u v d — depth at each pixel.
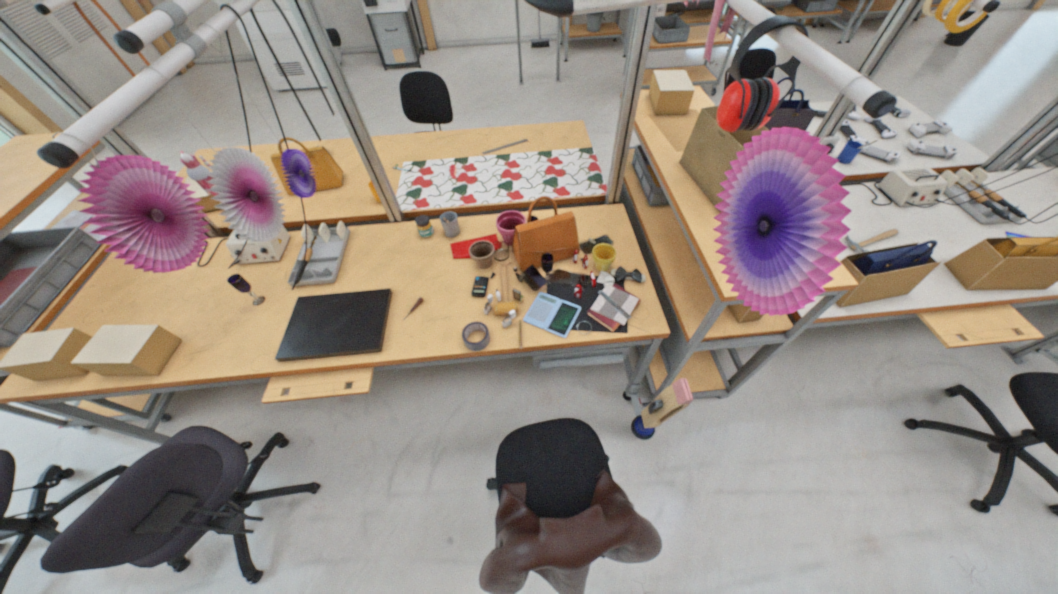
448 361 1.478
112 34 4.106
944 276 1.564
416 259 1.705
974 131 3.566
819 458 1.840
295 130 3.917
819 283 0.621
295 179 1.028
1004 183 1.923
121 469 1.806
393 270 1.668
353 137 1.493
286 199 2.000
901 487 1.754
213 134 3.911
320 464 1.885
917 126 2.191
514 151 2.223
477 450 1.906
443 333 1.459
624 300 1.490
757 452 1.865
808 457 1.845
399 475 1.844
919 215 1.794
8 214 1.477
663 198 1.851
